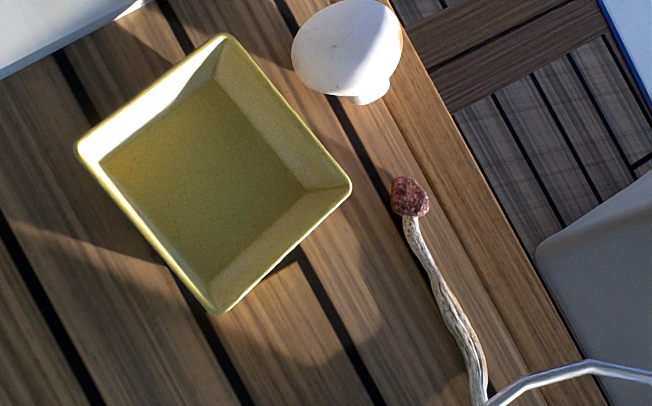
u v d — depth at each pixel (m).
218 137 0.438
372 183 0.473
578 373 0.312
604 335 0.850
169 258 0.400
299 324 0.440
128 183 0.416
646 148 0.969
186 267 0.414
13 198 0.400
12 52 0.399
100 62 0.430
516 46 0.928
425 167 0.488
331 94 0.450
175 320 0.417
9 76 0.411
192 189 0.427
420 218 0.480
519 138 0.905
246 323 0.430
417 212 0.464
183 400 0.410
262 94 0.440
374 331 0.455
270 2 0.473
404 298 0.466
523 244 0.878
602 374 0.315
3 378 0.382
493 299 0.487
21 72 0.414
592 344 0.863
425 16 0.892
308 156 0.445
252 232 0.434
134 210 0.407
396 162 0.482
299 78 0.457
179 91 0.430
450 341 0.471
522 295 0.494
